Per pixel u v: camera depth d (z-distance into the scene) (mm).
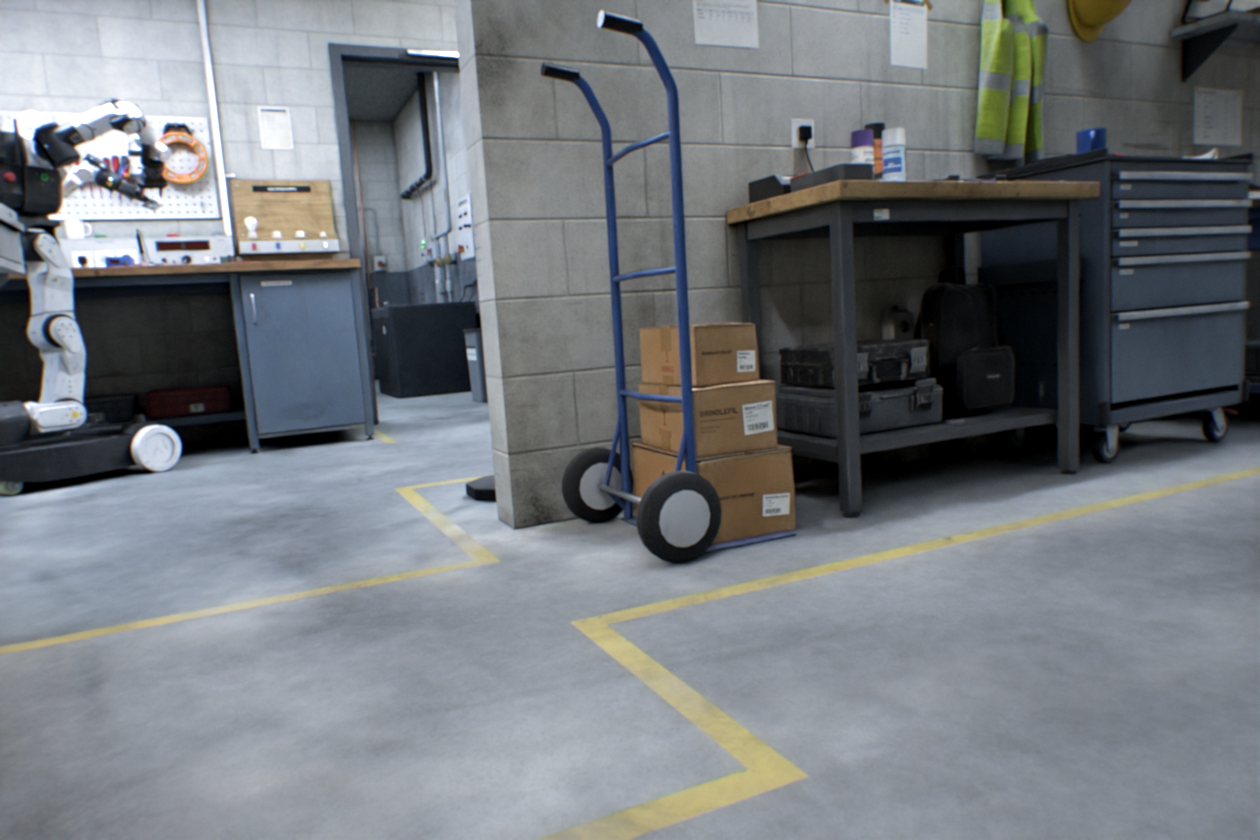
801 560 1800
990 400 2451
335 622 1604
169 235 4382
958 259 2743
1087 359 2499
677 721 1128
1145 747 991
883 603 1514
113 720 1244
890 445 2211
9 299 4142
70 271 3539
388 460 3568
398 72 7650
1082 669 1202
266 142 4606
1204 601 1425
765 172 2466
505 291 2166
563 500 2282
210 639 1556
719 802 936
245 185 4568
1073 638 1310
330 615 1646
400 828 927
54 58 4180
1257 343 3148
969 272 2835
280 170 4651
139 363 4442
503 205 2146
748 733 1083
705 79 2358
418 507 2588
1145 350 2520
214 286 4516
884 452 2744
